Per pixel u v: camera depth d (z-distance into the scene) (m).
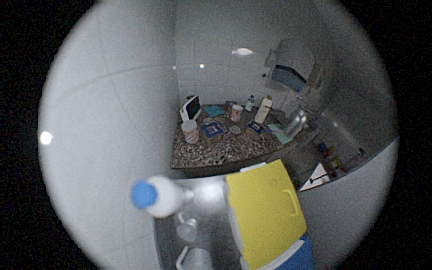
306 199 0.256
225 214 0.207
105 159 0.050
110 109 0.065
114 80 0.056
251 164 0.712
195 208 0.214
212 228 0.162
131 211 0.060
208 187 0.283
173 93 0.470
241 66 0.528
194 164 0.348
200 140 0.451
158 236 0.070
